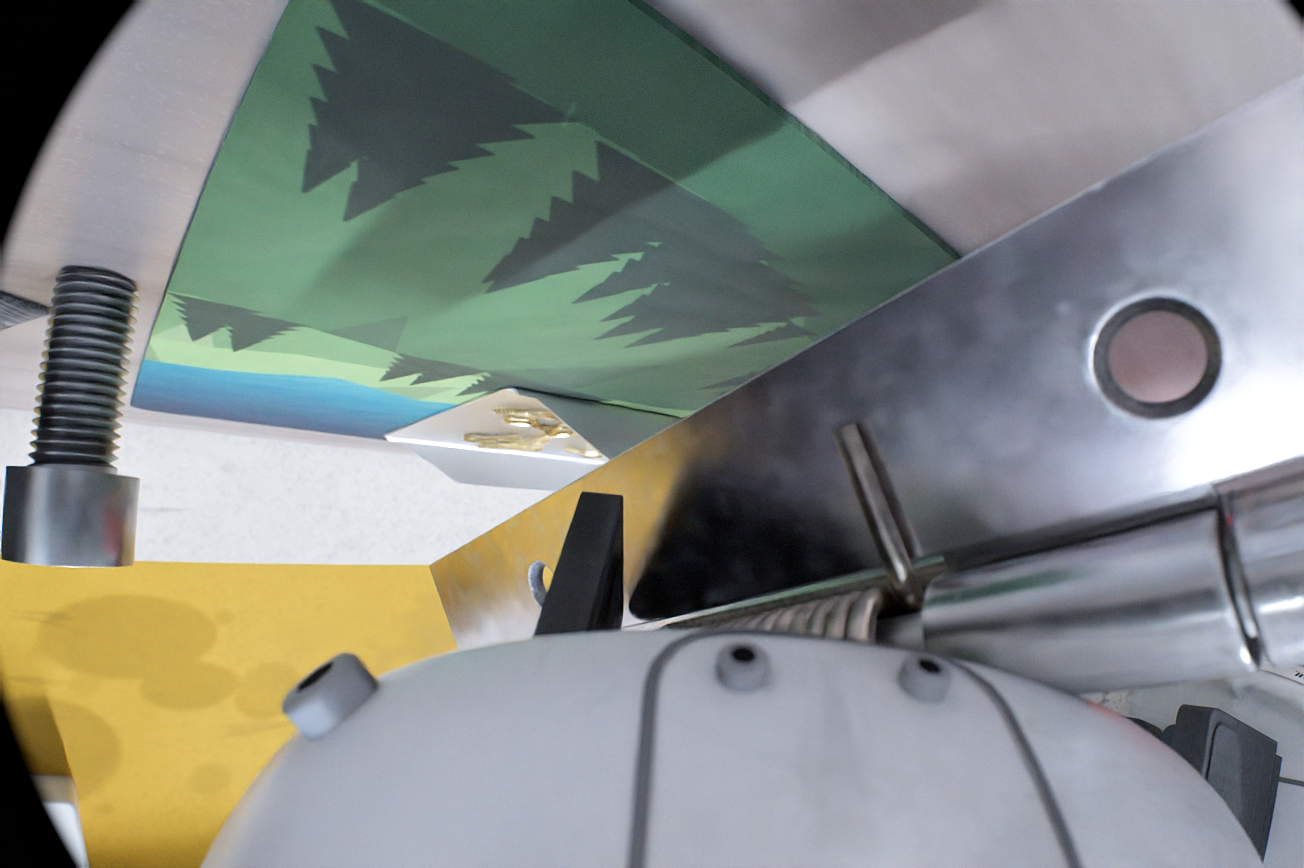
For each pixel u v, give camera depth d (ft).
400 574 1.527
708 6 0.206
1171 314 0.466
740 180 0.305
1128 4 0.188
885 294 0.442
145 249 0.382
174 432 1.192
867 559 0.172
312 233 0.359
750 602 0.221
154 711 1.131
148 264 0.406
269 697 1.295
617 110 0.254
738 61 0.233
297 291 0.451
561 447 1.235
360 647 1.447
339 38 0.206
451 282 0.438
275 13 0.198
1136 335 0.519
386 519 1.510
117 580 1.103
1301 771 0.247
